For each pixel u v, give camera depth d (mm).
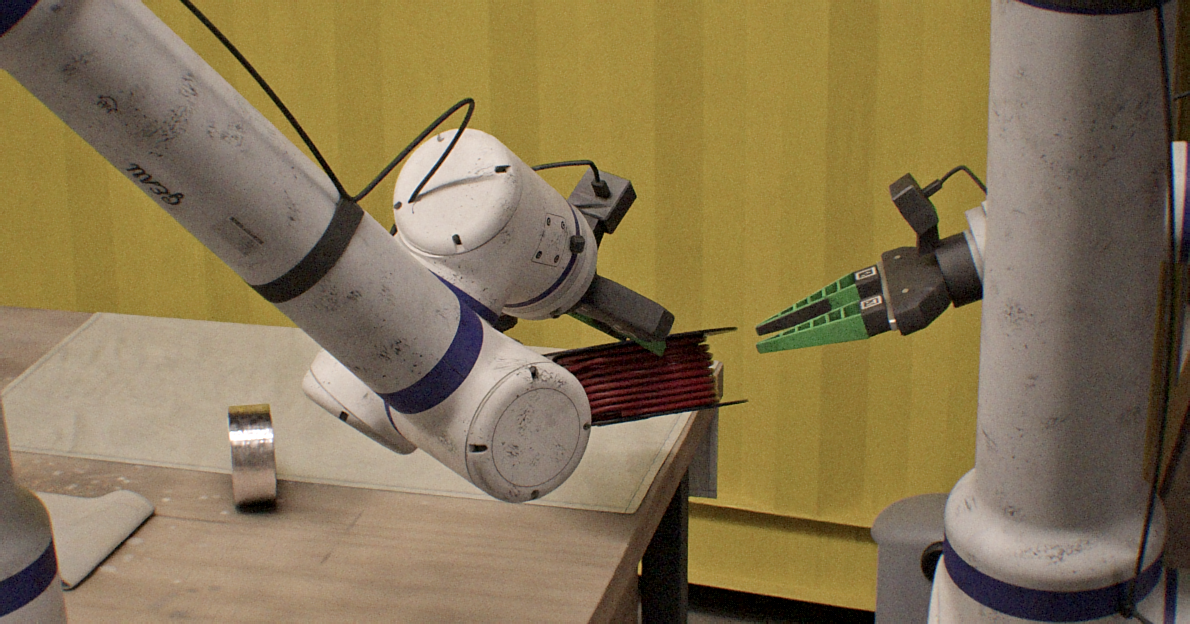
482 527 2086
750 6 3426
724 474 3700
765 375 3590
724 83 3485
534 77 3601
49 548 1532
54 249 4027
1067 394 1435
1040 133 1362
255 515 2114
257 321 3951
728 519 3729
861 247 3477
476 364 1520
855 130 3413
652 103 3503
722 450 3688
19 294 4137
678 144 3527
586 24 3531
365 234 1455
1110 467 1465
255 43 3776
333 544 2054
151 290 4013
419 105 3697
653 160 3532
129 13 1324
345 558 2026
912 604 3263
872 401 3560
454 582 1979
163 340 2562
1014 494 1487
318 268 1430
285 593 1960
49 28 1279
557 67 3583
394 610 1929
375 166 3755
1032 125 1364
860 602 3660
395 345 1481
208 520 2104
